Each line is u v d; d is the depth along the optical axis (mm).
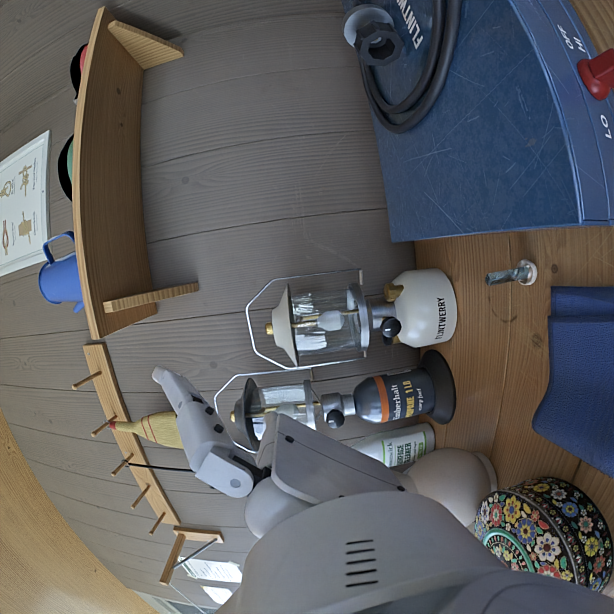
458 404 423
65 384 622
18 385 624
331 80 526
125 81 432
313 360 618
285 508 70
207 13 434
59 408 635
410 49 208
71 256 421
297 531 50
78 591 536
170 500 686
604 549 73
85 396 628
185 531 691
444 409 447
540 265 221
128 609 730
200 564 751
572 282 179
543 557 107
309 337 610
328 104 536
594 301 149
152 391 625
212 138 542
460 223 218
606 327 135
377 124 371
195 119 533
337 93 531
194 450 86
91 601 558
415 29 183
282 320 430
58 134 515
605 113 83
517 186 137
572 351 173
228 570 756
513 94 112
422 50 189
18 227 543
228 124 538
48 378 619
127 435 624
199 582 785
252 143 547
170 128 534
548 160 105
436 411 462
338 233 579
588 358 153
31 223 544
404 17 190
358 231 579
